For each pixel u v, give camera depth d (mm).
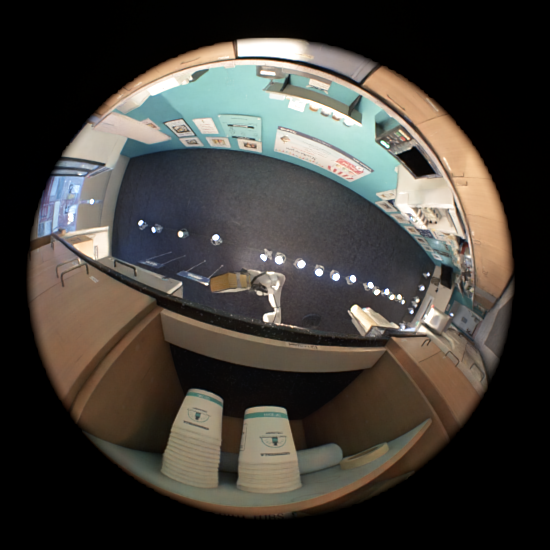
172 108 491
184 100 423
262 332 281
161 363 242
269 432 150
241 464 83
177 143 1481
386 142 409
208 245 2530
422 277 3069
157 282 306
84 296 112
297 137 1244
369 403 271
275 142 1494
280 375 340
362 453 91
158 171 1848
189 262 2611
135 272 279
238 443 342
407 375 205
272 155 1942
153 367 204
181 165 1898
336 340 304
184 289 2801
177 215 2274
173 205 2193
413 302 3217
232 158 1972
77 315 73
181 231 2369
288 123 987
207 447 91
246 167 2069
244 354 279
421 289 3237
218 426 147
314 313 3117
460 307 3639
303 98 433
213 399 194
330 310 3153
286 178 2181
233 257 2629
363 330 1164
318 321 3176
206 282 1804
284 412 209
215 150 1871
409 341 344
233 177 2124
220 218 2377
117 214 1993
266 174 2142
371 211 2401
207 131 1229
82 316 83
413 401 133
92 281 158
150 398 163
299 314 3126
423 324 490
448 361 189
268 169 2108
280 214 2408
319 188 2250
